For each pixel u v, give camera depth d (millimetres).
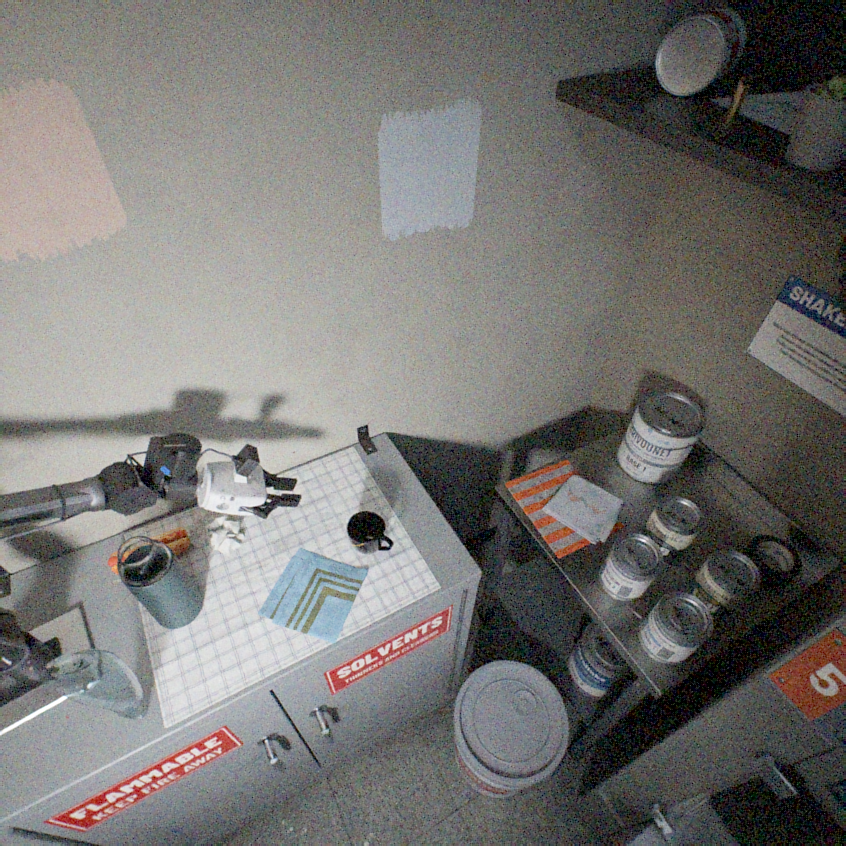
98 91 654
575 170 1113
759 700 738
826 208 657
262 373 1057
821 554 1242
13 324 778
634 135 1130
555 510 1338
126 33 632
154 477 852
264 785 1345
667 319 1420
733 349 1280
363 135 848
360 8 732
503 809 1561
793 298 1115
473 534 2071
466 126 925
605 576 1193
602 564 1256
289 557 1114
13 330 783
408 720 1641
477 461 1711
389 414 1336
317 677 1044
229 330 958
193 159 752
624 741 1692
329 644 992
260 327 986
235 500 920
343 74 776
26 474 948
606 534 1298
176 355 939
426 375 1308
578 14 893
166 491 881
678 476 1446
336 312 1049
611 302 1495
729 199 1160
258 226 860
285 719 1109
